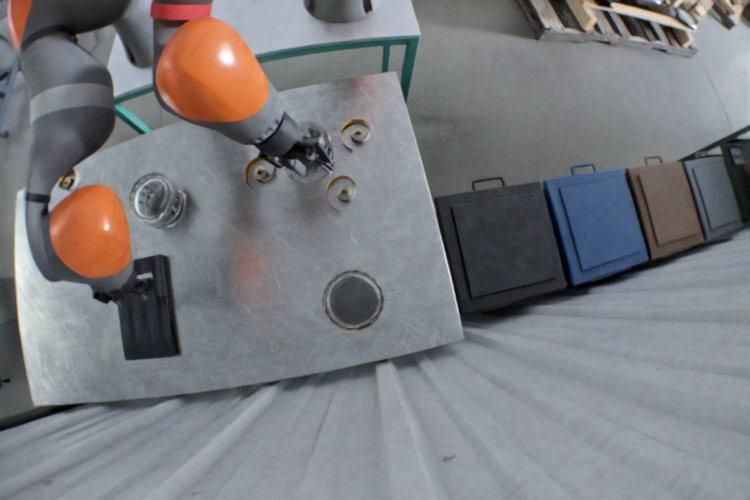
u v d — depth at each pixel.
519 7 1.943
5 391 1.378
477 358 0.638
